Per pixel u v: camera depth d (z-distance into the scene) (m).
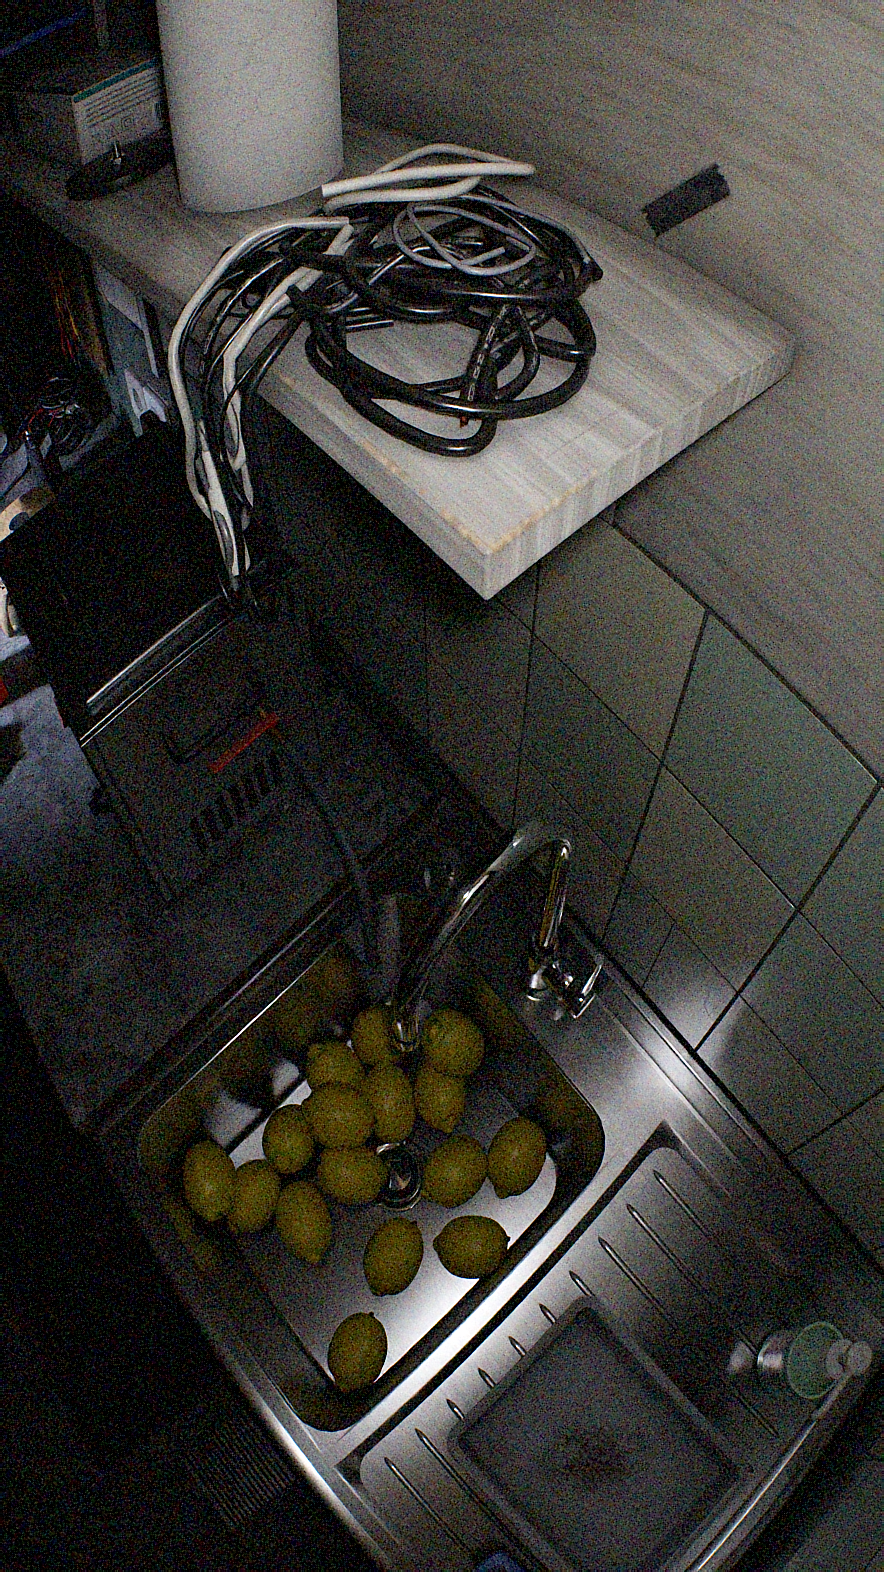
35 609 0.778
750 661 0.478
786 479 0.387
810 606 0.419
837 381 0.328
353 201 0.284
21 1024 1.722
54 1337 1.379
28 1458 1.227
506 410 0.270
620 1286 0.756
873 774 0.433
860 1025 0.548
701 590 0.488
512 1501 0.622
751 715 0.501
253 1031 0.901
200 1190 0.875
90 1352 1.375
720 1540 0.603
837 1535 0.499
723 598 0.475
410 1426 0.687
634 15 0.283
